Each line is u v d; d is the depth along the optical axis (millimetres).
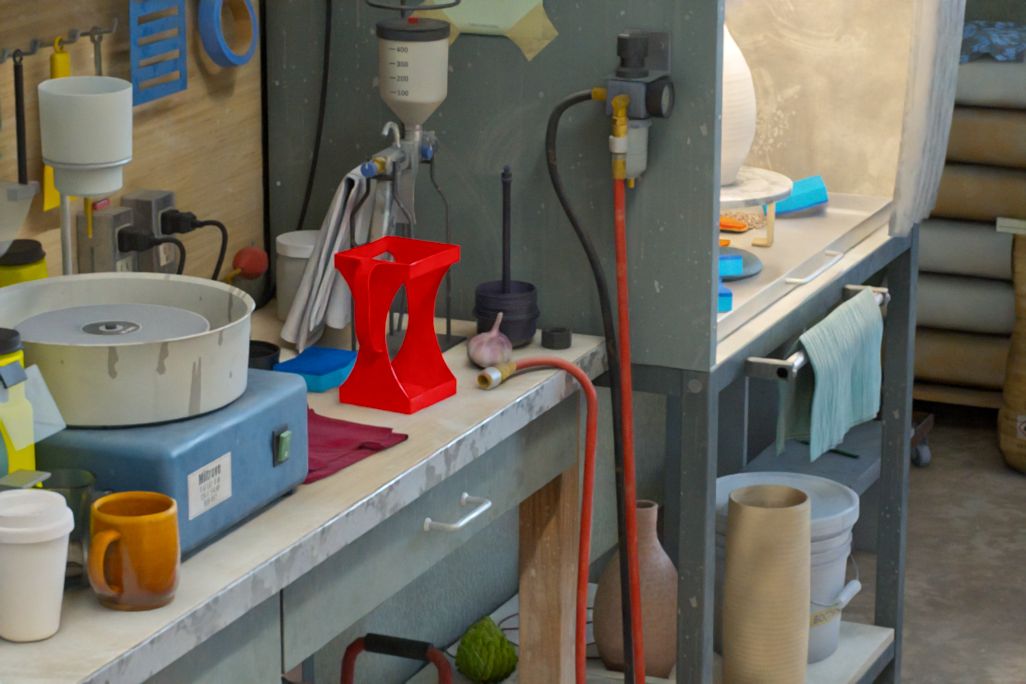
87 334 2952
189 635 2751
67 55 3304
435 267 3366
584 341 3682
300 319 3625
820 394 3867
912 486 5939
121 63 3489
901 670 4968
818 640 4509
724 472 5264
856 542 5554
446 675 3763
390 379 3367
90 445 2841
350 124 3790
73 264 3439
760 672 4304
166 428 2873
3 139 3273
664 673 4417
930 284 6191
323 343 3670
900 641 4694
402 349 3474
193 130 3667
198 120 3676
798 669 4324
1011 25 6321
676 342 3679
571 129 3666
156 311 3041
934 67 6051
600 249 3690
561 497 3721
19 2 3272
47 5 3326
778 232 4387
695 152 3606
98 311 3040
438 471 3243
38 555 2635
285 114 3825
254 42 3693
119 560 2727
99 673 2604
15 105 3233
